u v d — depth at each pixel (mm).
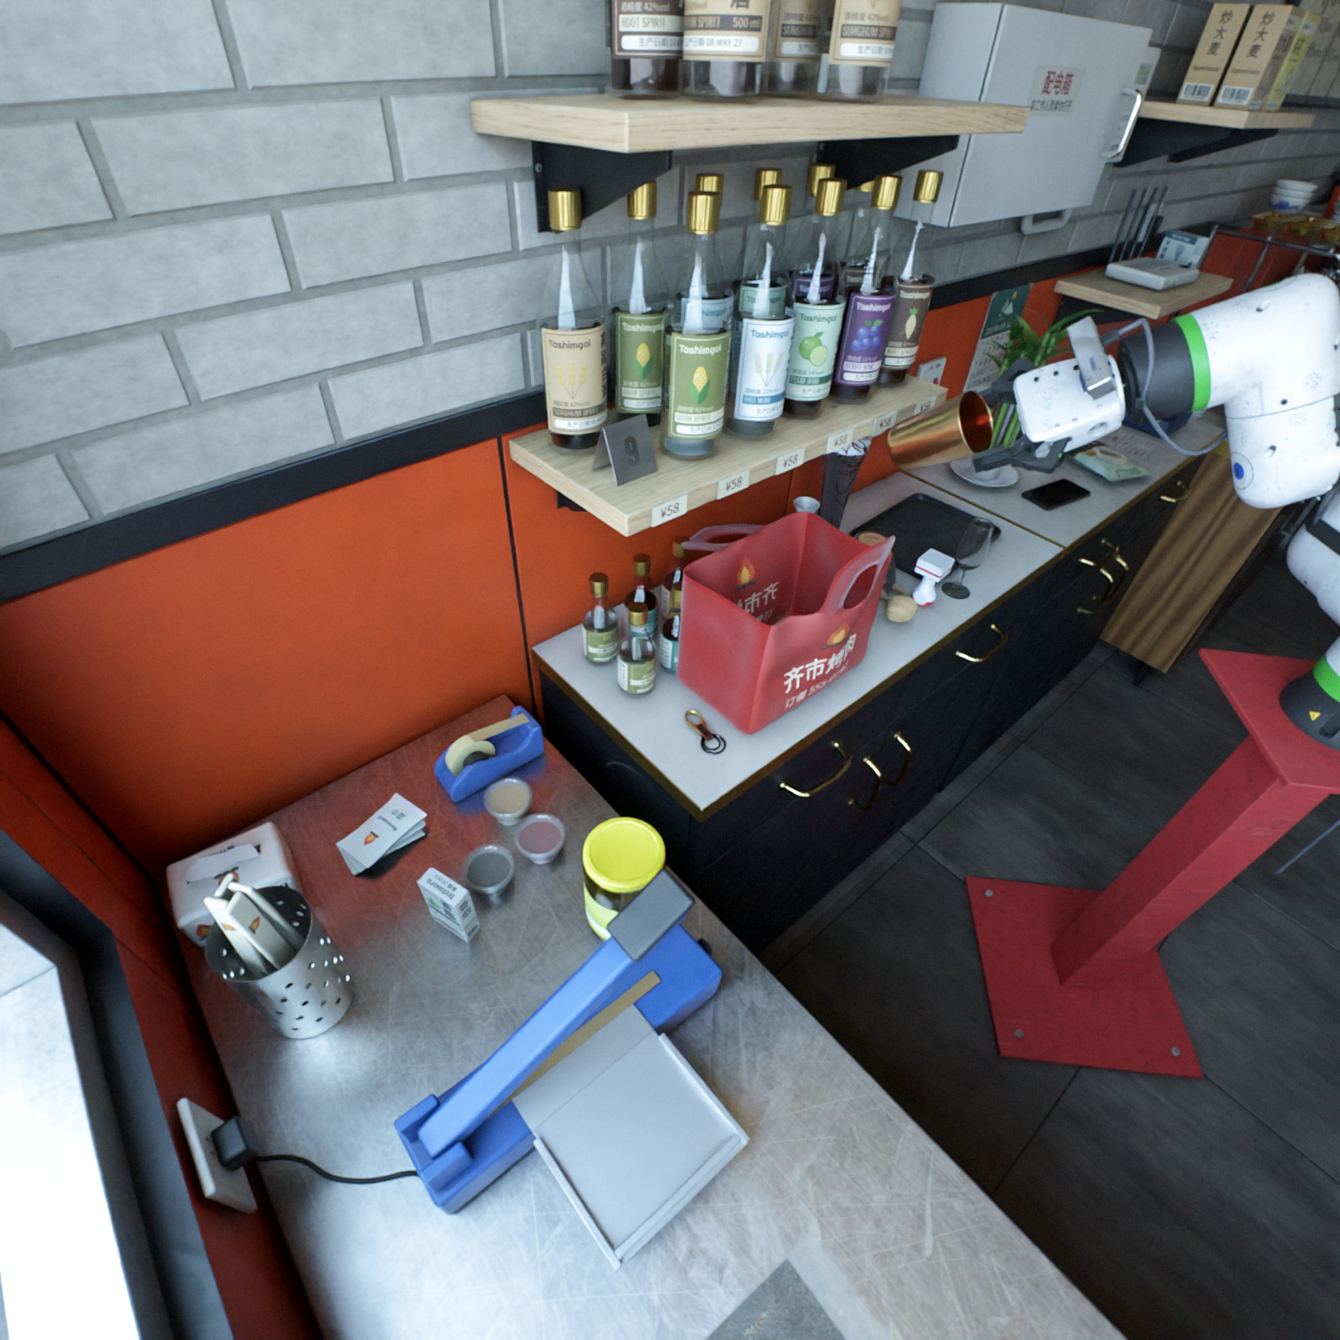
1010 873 1817
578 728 1104
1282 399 663
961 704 1494
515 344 786
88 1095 498
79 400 556
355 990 748
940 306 1278
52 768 710
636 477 777
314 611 812
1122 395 727
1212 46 1165
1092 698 2302
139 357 567
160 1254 458
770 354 774
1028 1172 1321
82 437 573
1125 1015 1530
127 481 612
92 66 452
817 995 1586
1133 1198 1283
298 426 684
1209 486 1919
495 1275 570
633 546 1112
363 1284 563
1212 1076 1441
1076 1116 1392
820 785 1029
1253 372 665
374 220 623
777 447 843
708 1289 565
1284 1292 1166
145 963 684
